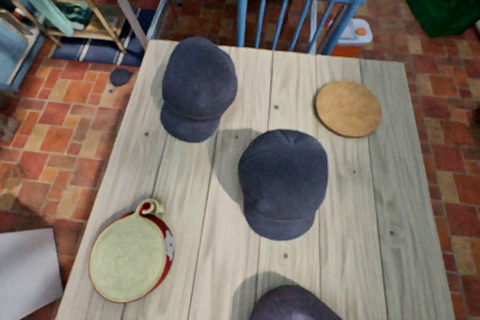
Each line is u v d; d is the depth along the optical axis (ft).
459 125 4.291
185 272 1.230
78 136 4.253
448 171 3.962
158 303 1.178
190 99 1.223
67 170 4.008
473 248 3.503
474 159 4.039
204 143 1.512
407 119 1.570
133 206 1.362
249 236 1.296
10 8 5.078
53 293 3.130
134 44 5.063
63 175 3.974
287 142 0.985
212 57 1.172
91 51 4.995
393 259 1.248
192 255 1.261
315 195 0.971
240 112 1.598
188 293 1.194
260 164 0.999
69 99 4.559
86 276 1.226
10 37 4.350
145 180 1.421
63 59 4.935
